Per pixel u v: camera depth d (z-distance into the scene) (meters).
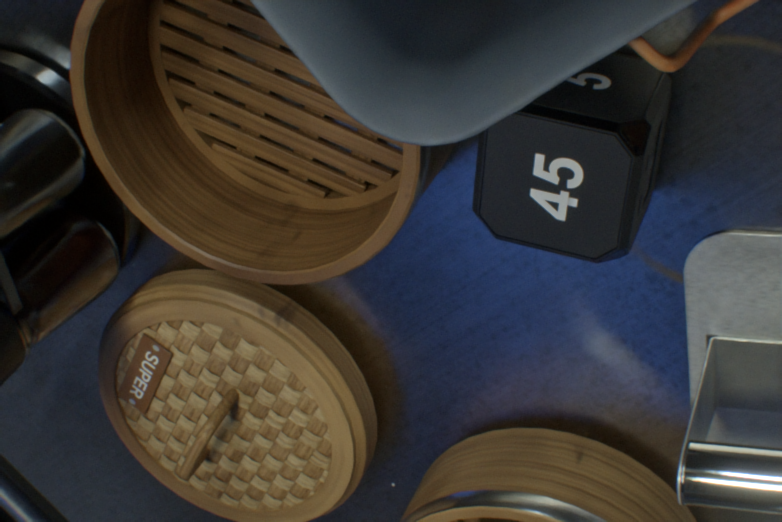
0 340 0.536
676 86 0.493
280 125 0.556
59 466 0.760
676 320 0.549
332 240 0.540
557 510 0.551
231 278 0.613
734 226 0.515
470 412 0.619
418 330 0.603
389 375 0.625
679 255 0.532
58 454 0.754
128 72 0.545
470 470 0.587
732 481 0.480
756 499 0.478
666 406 0.575
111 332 0.637
